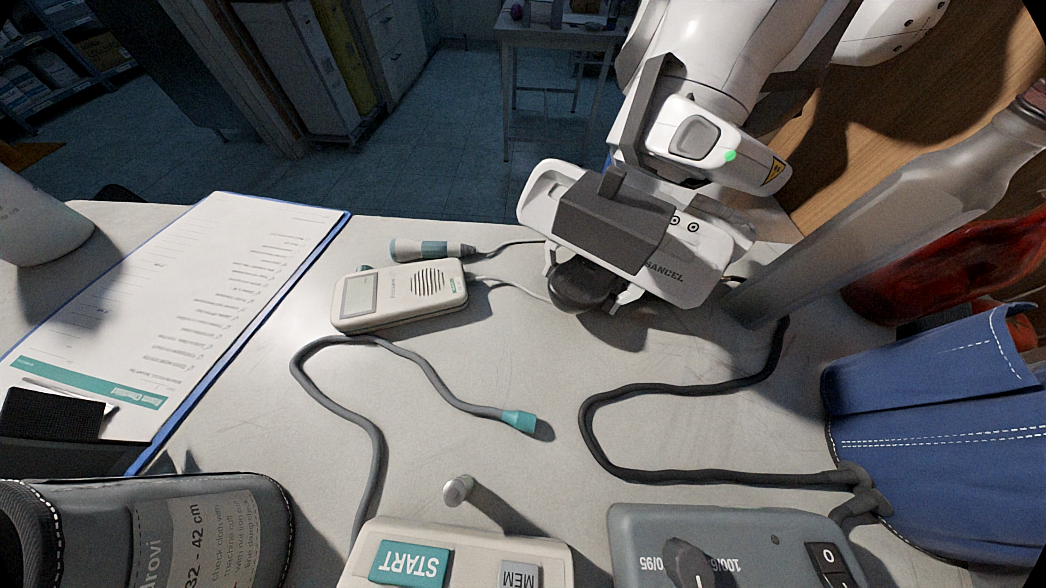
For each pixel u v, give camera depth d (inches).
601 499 7.91
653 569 6.02
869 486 7.70
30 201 11.16
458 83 111.54
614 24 53.80
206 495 5.80
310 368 9.81
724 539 6.34
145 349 9.87
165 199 64.28
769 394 9.81
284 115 69.89
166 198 64.49
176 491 5.44
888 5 11.61
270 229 13.58
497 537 6.79
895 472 7.22
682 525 6.46
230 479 6.83
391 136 84.65
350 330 10.09
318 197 66.32
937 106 16.20
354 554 6.17
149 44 58.57
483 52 136.30
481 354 10.31
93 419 7.04
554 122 93.83
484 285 12.18
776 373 10.27
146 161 73.11
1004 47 13.41
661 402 9.52
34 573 3.15
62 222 12.12
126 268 11.92
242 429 8.64
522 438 8.73
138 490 4.96
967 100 15.00
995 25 13.61
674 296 9.15
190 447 8.32
